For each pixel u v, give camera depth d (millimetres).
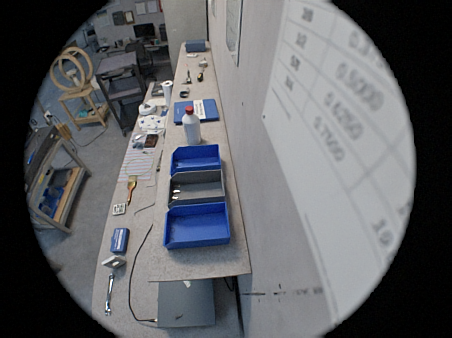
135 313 720
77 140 2756
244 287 627
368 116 92
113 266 811
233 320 718
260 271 383
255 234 413
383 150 84
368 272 93
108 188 2180
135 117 2798
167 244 463
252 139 379
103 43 3755
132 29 3754
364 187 100
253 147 375
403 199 72
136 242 934
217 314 734
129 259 876
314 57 136
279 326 263
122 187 1156
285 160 216
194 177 618
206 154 713
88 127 2967
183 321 634
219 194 619
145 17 3595
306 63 149
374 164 91
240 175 558
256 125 341
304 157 171
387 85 75
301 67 159
